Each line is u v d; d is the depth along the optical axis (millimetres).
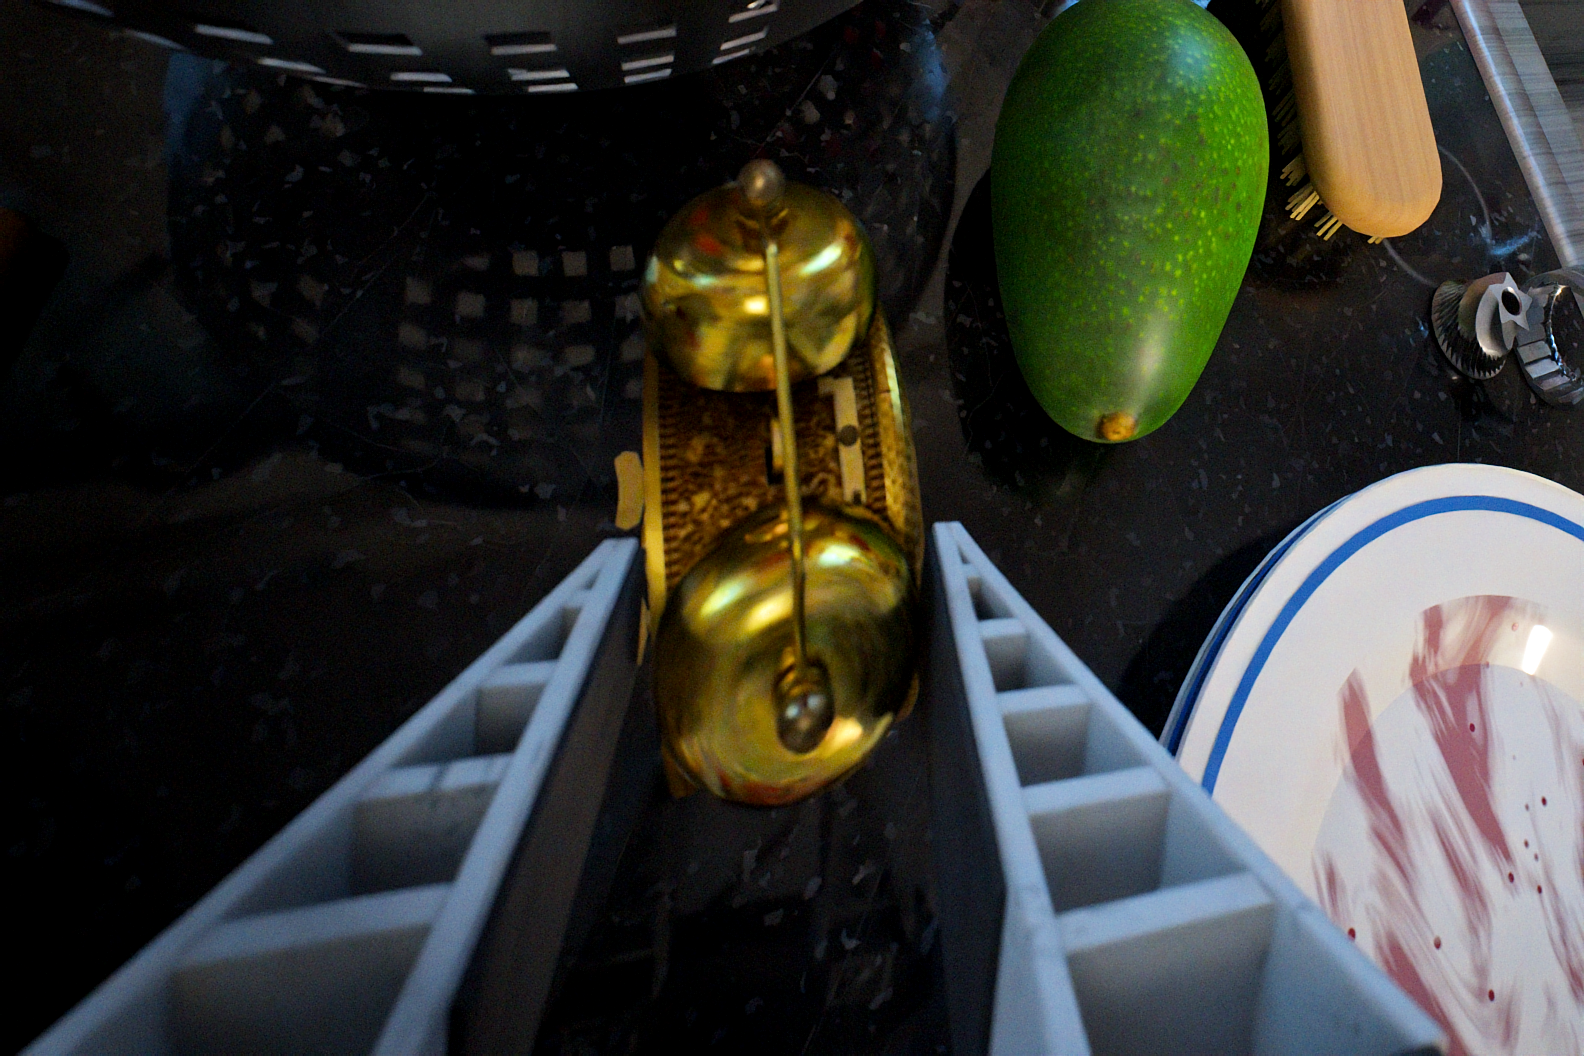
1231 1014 77
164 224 170
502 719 90
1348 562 207
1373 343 274
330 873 73
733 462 129
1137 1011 73
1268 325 261
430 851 77
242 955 62
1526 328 272
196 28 107
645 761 166
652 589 120
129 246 167
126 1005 57
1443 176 317
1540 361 295
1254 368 253
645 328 124
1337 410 258
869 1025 163
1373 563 210
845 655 111
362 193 185
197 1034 61
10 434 151
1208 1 307
